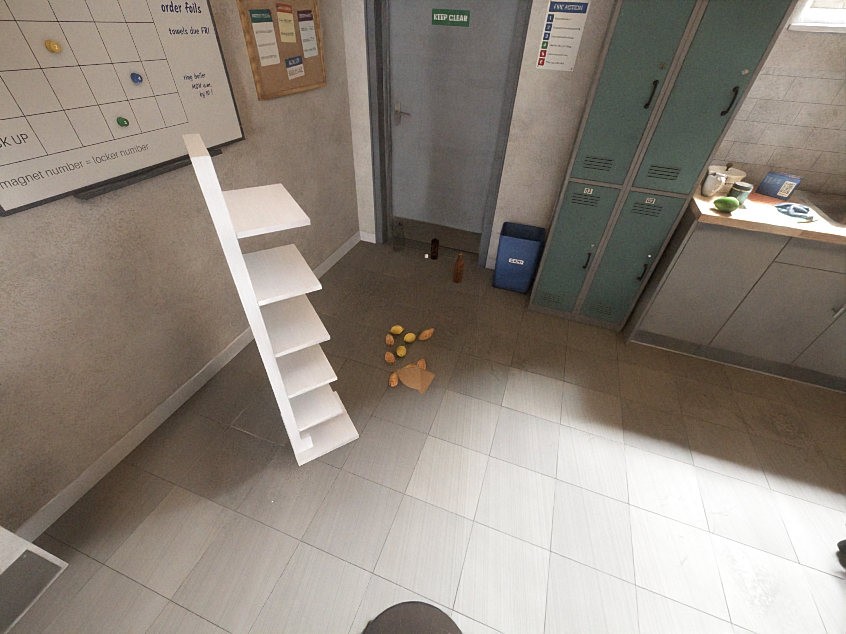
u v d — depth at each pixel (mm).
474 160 2677
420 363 2071
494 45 2234
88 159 1221
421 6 2243
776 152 1969
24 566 1169
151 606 1234
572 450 1747
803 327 1910
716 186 1832
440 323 2424
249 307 1100
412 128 2691
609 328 2441
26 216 1125
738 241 1775
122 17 1214
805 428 1911
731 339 2076
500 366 2148
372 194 2954
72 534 1387
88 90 1177
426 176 2874
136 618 1209
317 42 2114
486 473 1639
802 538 1495
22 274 1150
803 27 1677
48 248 1194
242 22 1635
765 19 1409
